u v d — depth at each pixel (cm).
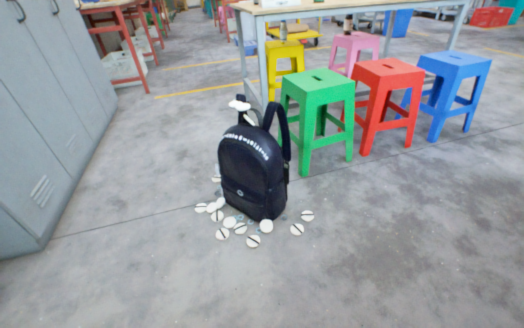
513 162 127.6
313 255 92.4
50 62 128.2
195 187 127.2
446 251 89.7
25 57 109.7
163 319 77.1
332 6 119.1
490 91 202.8
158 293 83.9
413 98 126.0
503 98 190.7
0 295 85.6
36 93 112.5
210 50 386.2
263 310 77.8
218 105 209.5
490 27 427.2
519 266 82.9
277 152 91.7
